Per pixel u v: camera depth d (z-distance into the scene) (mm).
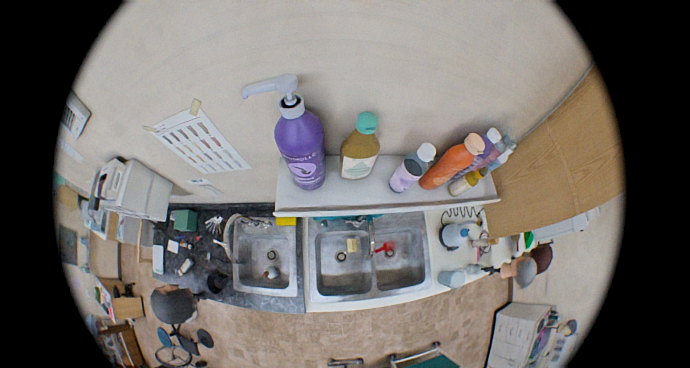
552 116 169
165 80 140
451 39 137
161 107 184
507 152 309
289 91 168
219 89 204
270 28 133
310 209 387
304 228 917
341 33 153
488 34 104
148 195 361
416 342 1305
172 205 780
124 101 112
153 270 657
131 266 1239
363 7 117
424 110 286
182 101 196
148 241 1147
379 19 131
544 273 873
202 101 215
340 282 988
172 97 178
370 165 357
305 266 844
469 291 1506
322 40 162
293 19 128
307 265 847
